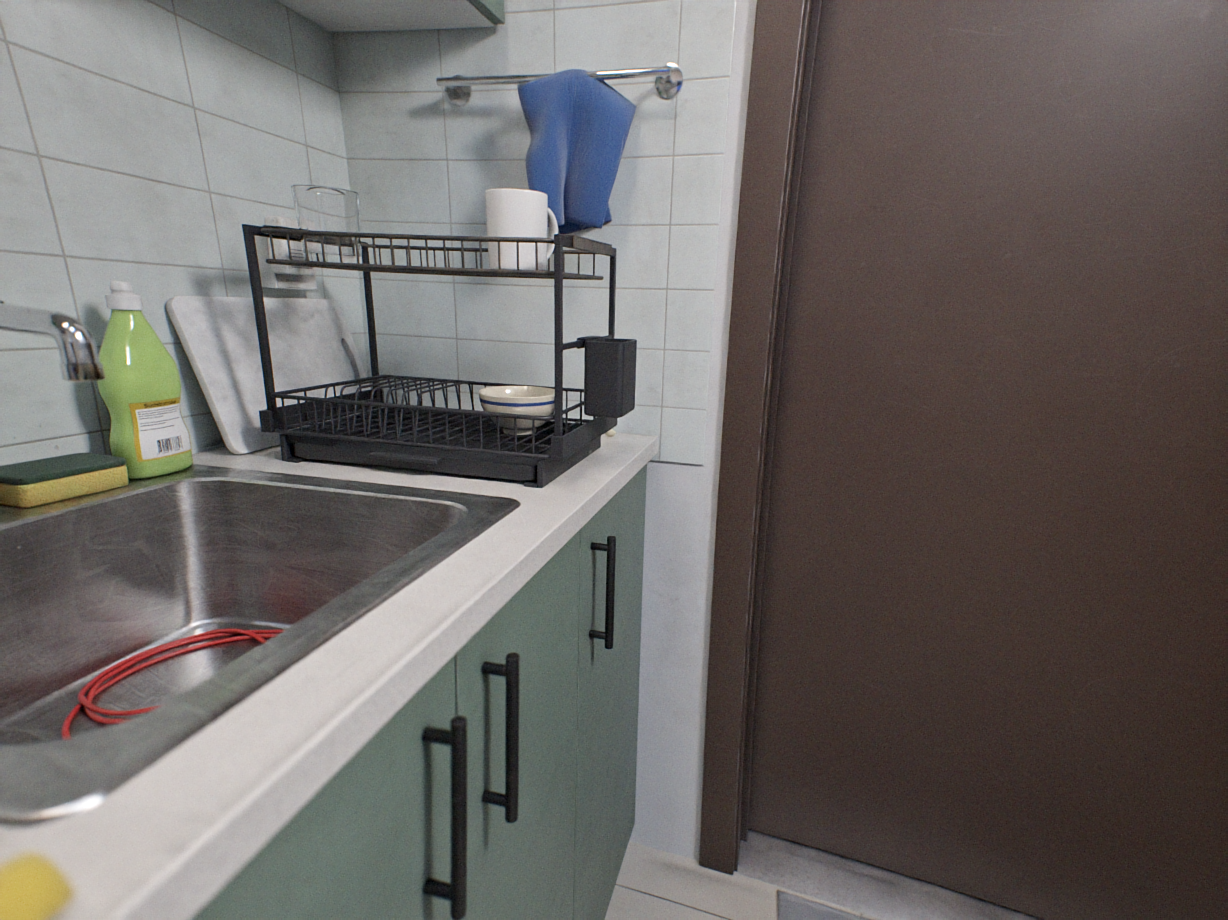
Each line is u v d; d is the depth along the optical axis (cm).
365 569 82.5
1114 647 117.0
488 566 60.7
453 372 128.1
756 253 107.3
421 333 128.1
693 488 120.3
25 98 79.4
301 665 45.1
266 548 85.9
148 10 91.2
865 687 130.1
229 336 99.8
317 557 84.1
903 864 136.1
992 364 112.0
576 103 104.4
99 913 29.0
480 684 60.6
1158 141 101.2
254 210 106.1
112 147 87.2
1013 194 106.4
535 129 105.3
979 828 130.3
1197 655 114.2
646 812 138.6
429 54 115.9
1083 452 111.5
